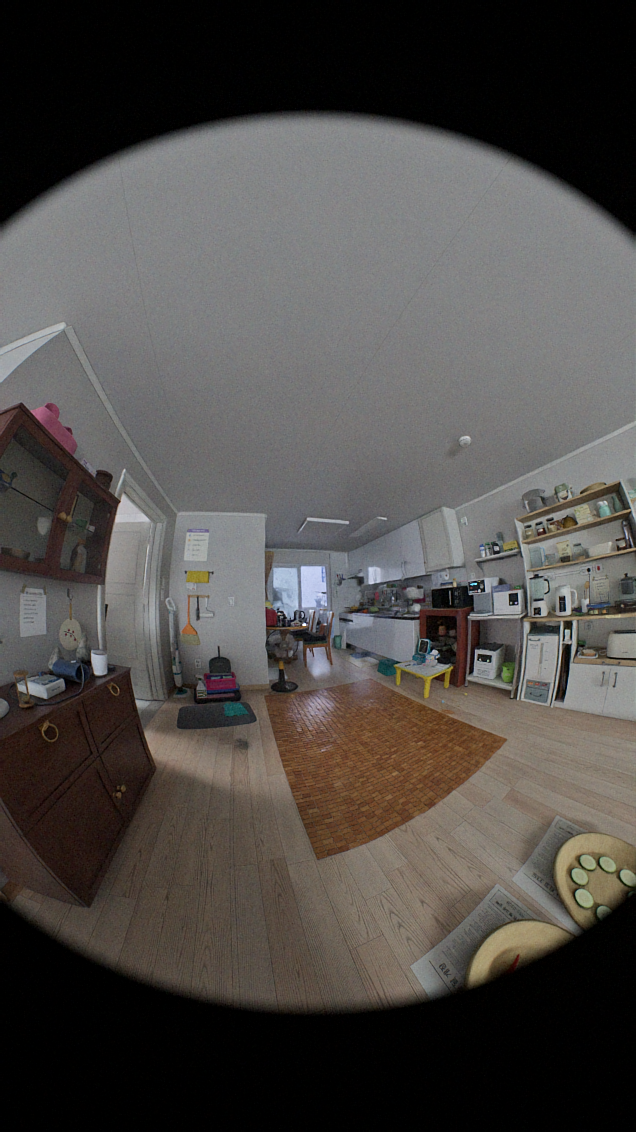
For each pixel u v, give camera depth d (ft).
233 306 1.142
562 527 3.103
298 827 1.346
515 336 0.899
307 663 10.830
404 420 3.484
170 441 3.611
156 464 4.285
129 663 4.675
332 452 4.777
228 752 3.151
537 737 1.720
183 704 5.015
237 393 2.763
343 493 7.008
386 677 7.845
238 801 1.772
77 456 1.741
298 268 0.726
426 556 8.600
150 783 1.576
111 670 1.972
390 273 0.698
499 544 5.579
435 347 1.658
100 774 0.775
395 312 1.244
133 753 1.568
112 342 0.960
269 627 10.392
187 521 7.587
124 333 0.933
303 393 2.934
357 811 1.611
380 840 0.991
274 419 3.567
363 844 0.970
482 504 6.419
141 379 1.829
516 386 1.746
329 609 15.303
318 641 10.542
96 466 2.308
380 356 2.055
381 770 2.563
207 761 2.689
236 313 1.258
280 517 9.025
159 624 5.652
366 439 4.236
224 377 2.352
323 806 1.784
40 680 0.775
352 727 4.373
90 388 1.380
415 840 0.856
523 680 3.470
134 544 5.483
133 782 1.198
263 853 0.835
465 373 1.957
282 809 1.711
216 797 1.760
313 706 5.780
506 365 1.453
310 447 4.569
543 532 3.732
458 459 4.511
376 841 0.986
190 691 6.099
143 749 1.858
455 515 7.799
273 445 4.413
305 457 4.968
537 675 3.008
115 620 4.795
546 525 3.862
